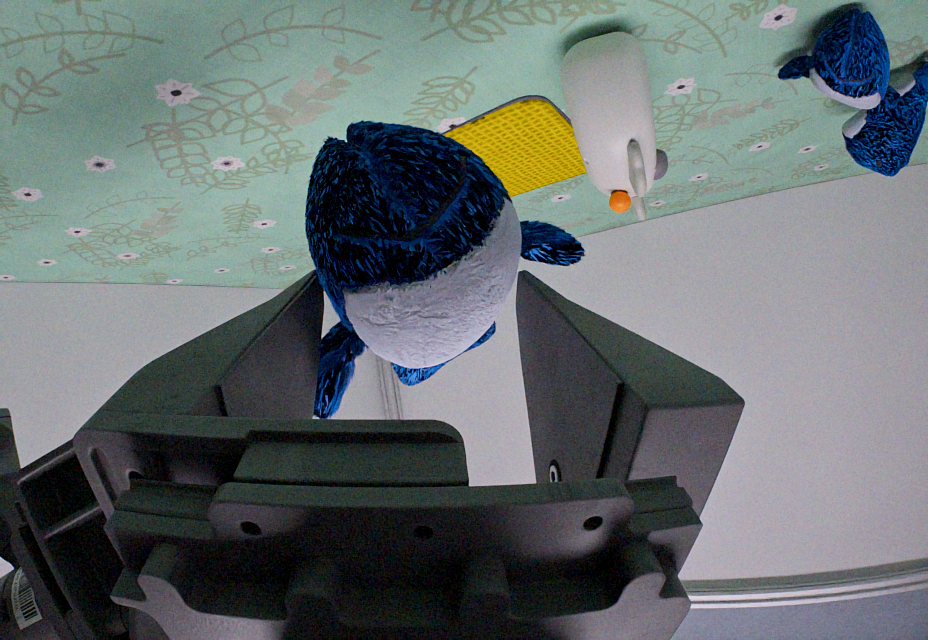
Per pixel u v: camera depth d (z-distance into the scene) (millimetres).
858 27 176
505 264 116
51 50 148
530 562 52
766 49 247
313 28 205
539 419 116
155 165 299
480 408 924
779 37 231
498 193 109
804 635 619
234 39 197
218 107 254
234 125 281
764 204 621
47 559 107
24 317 435
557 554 52
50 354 463
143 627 114
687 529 53
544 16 223
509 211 110
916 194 475
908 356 503
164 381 67
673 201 633
